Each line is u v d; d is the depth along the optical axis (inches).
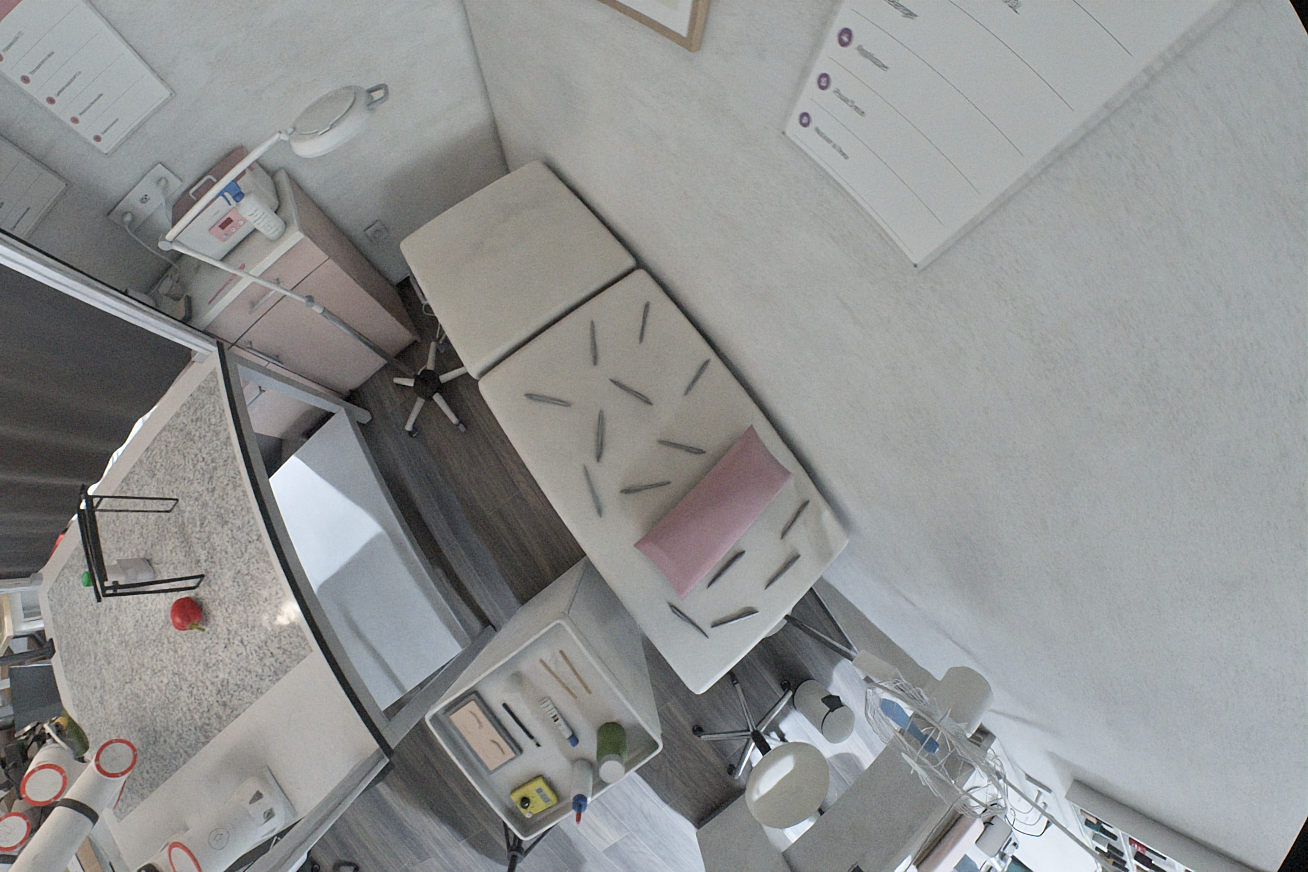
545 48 26.73
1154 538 8.02
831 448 30.66
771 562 32.38
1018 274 10.27
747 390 38.62
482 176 58.05
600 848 44.11
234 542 22.90
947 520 21.32
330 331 44.27
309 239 31.94
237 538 23.02
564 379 35.36
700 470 34.08
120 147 15.72
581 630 25.76
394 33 29.19
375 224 49.82
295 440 57.30
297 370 44.07
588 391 35.22
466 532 56.25
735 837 38.85
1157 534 7.86
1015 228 9.45
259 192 26.94
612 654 28.31
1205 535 5.82
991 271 11.29
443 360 62.92
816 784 33.19
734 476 30.13
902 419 21.11
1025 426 13.02
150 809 14.11
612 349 36.40
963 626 24.34
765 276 25.38
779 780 33.36
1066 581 13.33
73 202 14.38
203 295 27.20
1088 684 13.07
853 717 42.28
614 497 33.03
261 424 44.74
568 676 24.06
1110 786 11.83
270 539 23.51
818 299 22.16
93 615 18.21
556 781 21.84
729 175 21.69
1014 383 12.70
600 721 23.33
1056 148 6.60
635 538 32.28
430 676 49.96
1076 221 7.29
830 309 21.73
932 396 17.90
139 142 17.04
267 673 20.60
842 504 33.98
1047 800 19.13
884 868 22.40
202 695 18.93
